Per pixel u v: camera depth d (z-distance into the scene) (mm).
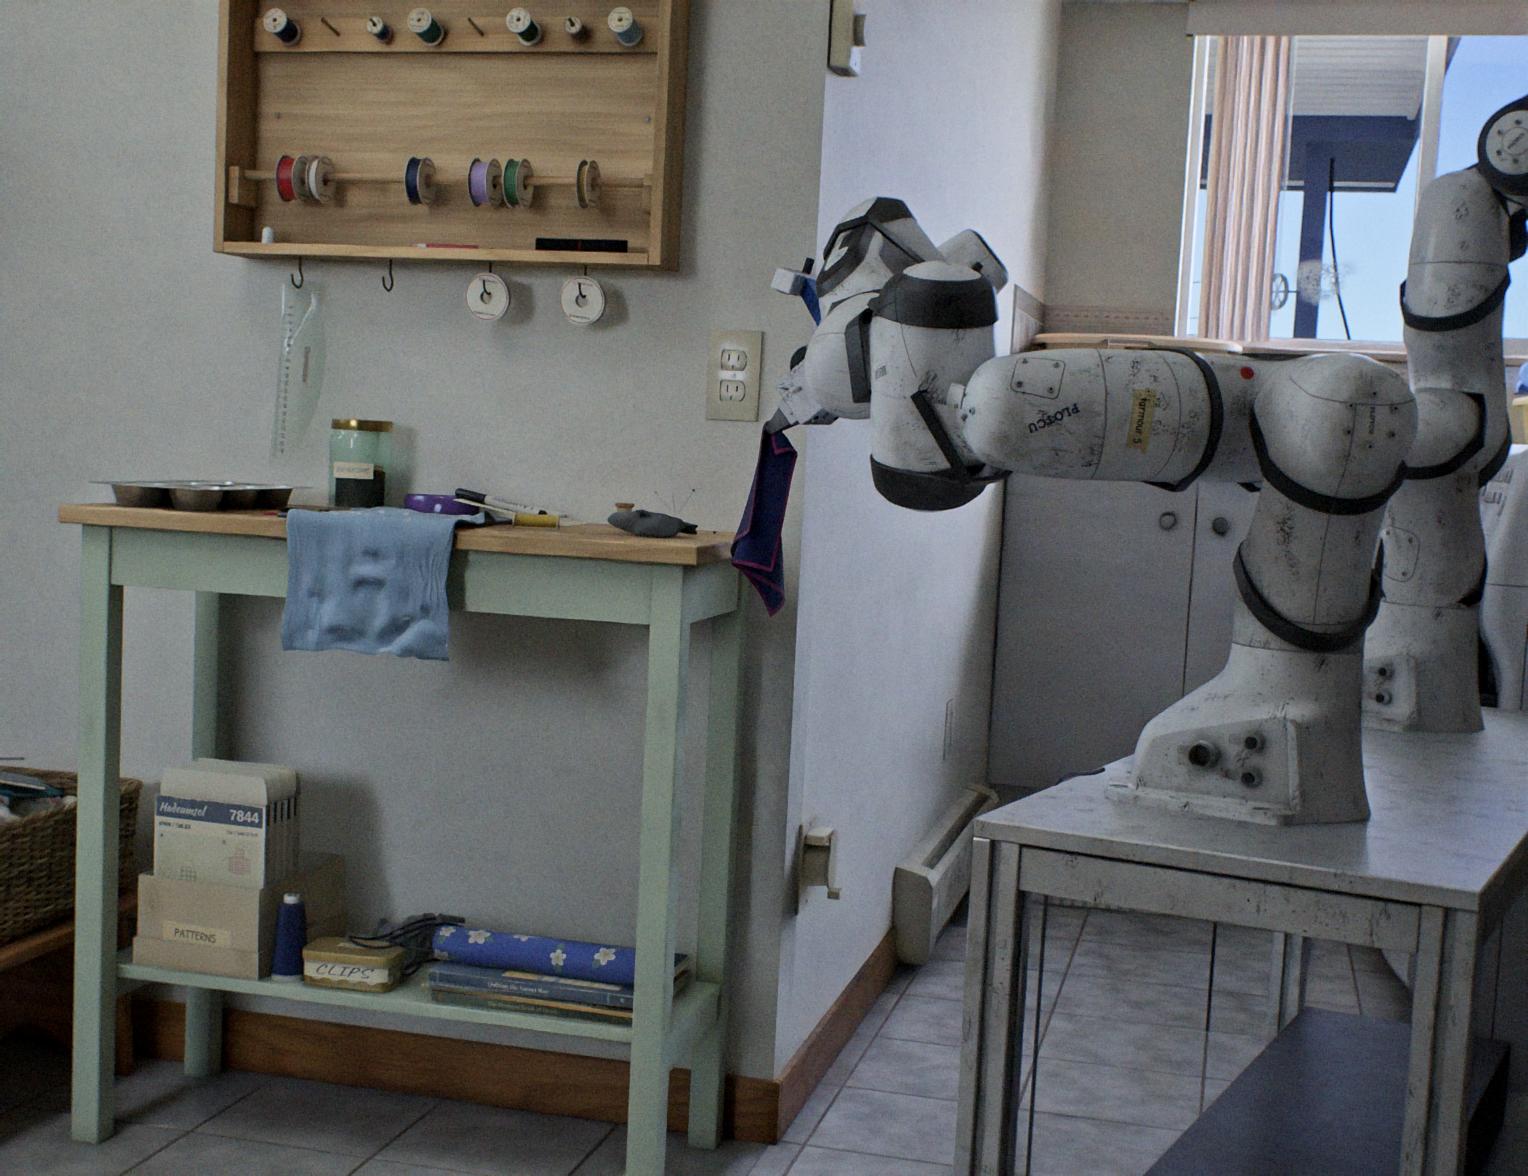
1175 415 1615
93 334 2755
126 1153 2453
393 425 2655
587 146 2550
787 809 2562
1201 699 1691
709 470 2551
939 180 3373
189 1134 2528
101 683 2422
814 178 2487
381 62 2610
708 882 2535
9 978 2763
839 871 2940
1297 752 1631
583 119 2548
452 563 2302
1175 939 3799
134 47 2705
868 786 3125
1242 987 3479
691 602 2288
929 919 3428
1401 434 1561
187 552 2385
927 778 3731
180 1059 2799
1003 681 4584
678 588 2230
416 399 2644
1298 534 1628
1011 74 4177
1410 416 1564
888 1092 2830
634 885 2622
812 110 2481
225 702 2711
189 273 2711
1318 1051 2280
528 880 2659
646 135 2529
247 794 2471
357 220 2637
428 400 2640
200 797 2493
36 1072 2731
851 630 2896
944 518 3705
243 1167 2427
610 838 2625
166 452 2742
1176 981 3498
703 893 2538
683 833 2600
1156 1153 2634
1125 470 1641
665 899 2263
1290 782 1636
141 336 2737
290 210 2659
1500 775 1946
